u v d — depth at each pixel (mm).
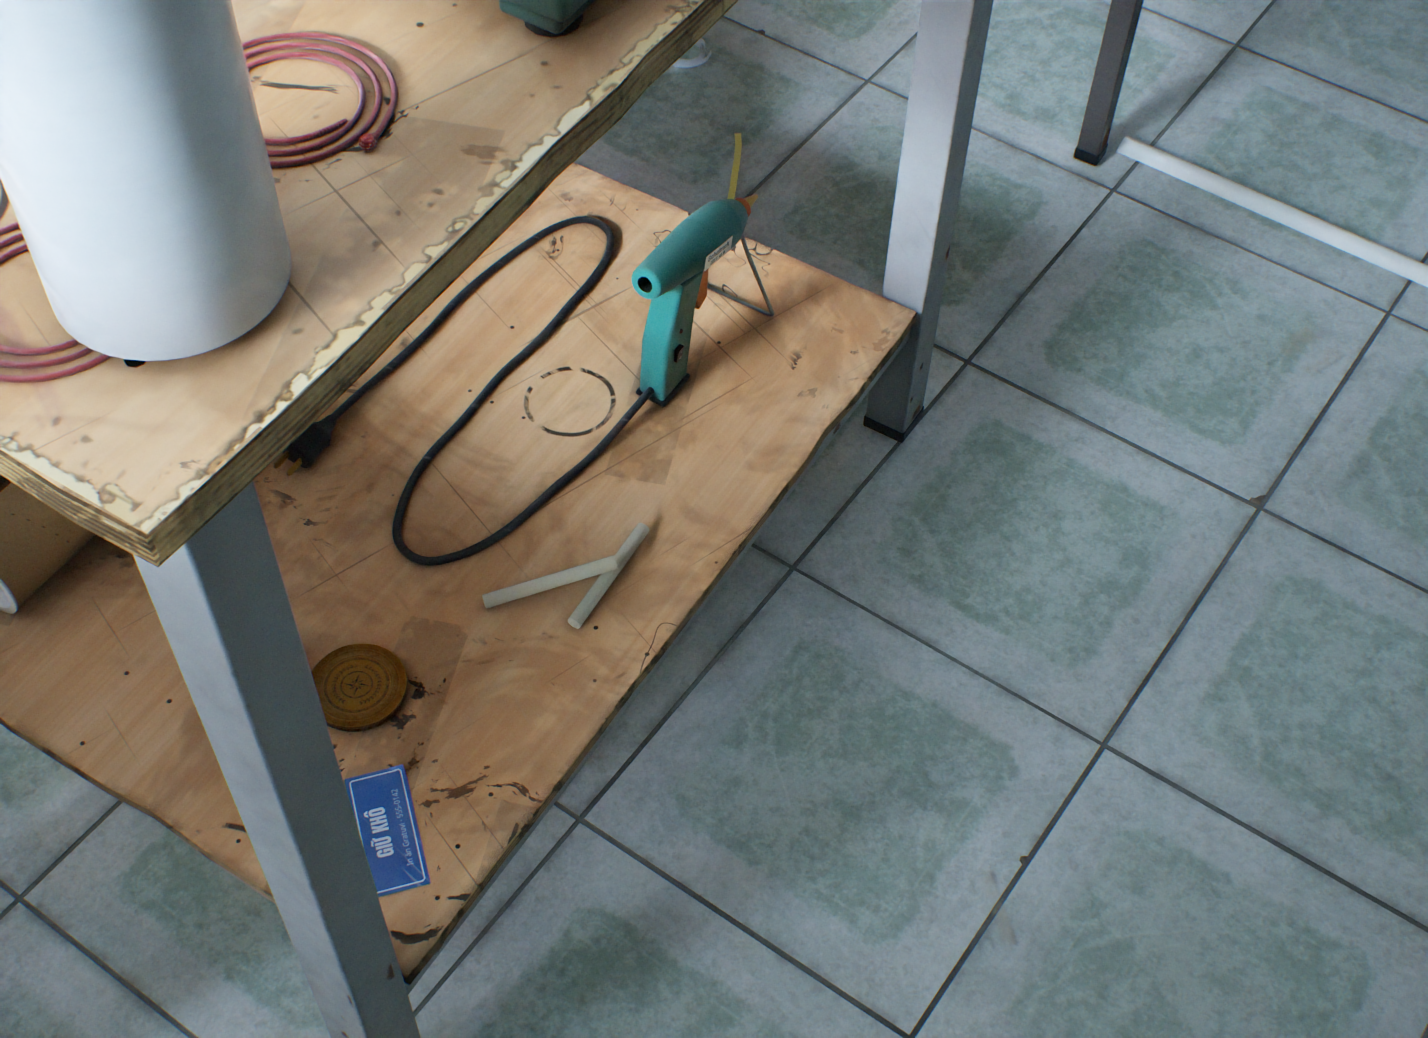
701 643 1454
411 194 682
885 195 1795
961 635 1462
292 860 888
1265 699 1426
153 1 513
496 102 716
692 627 1464
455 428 1364
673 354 1356
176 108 543
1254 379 1643
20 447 600
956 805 1364
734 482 1341
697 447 1362
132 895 1310
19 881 1316
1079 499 1552
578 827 1349
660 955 1285
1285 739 1403
